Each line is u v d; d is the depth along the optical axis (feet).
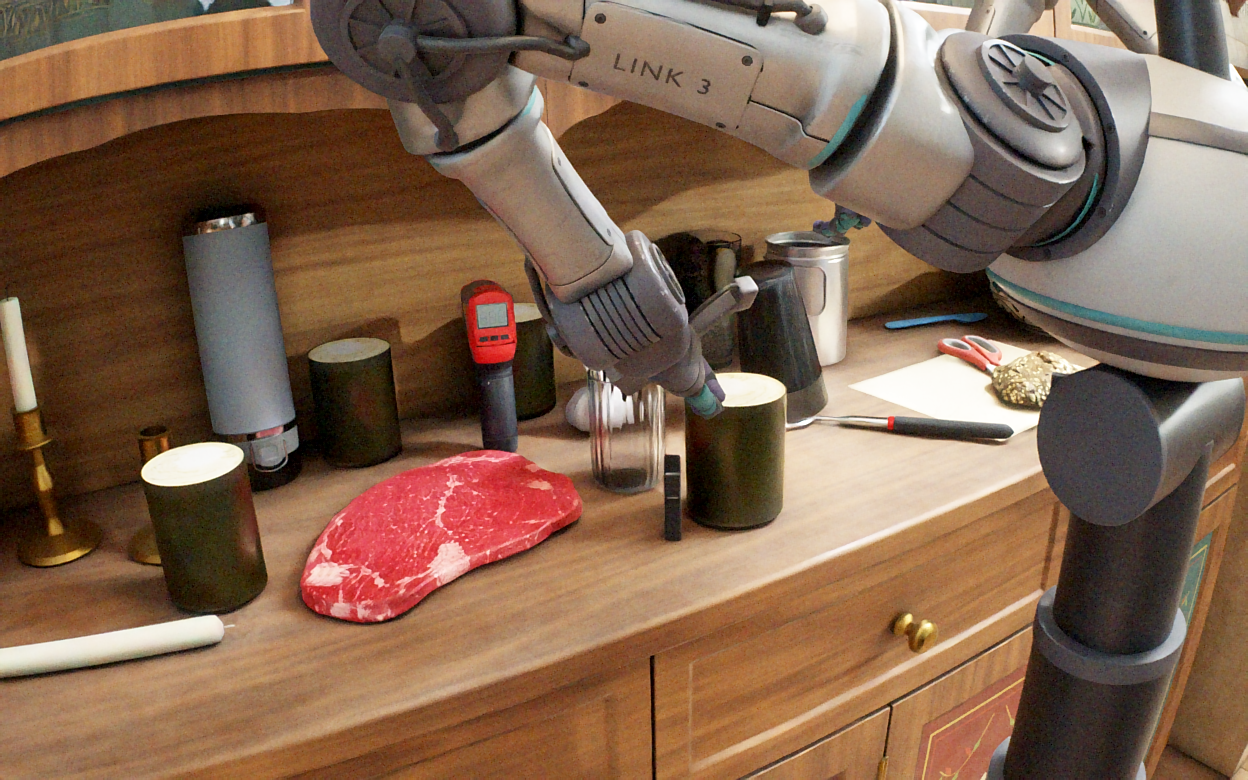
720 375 2.664
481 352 2.924
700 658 2.386
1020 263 1.564
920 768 3.142
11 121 1.724
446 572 2.315
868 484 2.779
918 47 1.206
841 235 2.789
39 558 2.406
